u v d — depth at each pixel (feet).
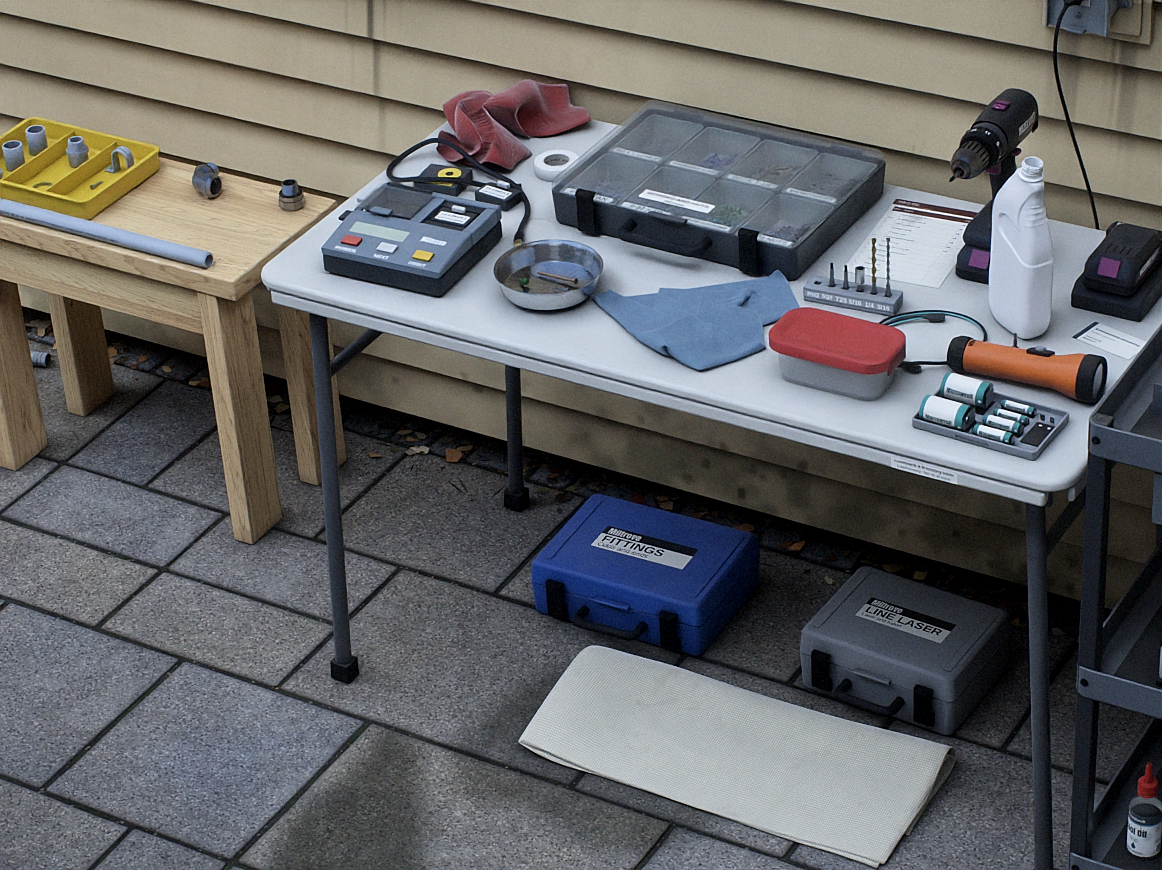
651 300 13.120
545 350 12.830
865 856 13.548
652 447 15.729
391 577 15.622
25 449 16.676
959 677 14.108
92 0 16.152
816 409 12.314
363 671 14.946
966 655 14.198
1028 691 14.518
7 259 15.790
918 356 12.615
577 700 14.389
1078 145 13.399
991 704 14.450
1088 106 13.249
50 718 14.767
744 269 13.231
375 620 15.299
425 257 13.224
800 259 13.160
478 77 15.025
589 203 13.517
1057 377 12.201
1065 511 12.566
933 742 13.989
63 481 16.550
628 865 13.614
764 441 15.278
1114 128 13.223
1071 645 14.806
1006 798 13.862
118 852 13.889
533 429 16.095
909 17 13.480
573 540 15.232
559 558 15.107
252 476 15.755
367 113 15.537
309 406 16.082
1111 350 12.565
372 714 14.652
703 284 13.219
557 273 13.295
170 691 14.899
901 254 13.339
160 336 17.259
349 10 15.217
